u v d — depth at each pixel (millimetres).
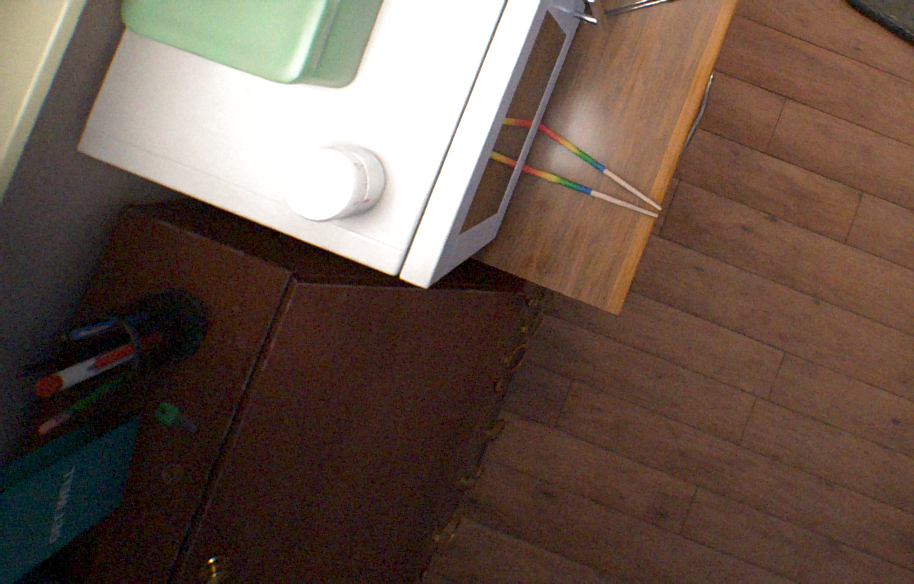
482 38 533
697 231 1698
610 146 798
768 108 1710
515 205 796
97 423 668
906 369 1683
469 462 1263
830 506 1669
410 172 528
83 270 682
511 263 793
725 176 1703
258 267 674
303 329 683
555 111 800
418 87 531
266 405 674
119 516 665
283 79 444
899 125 1708
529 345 1687
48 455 615
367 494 804
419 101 531
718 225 1699
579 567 1665
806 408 1679
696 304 1691
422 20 533
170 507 665
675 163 800
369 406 772
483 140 531
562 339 1688
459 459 910
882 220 1698
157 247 675
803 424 1678
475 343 874
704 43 803
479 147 531
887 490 1671
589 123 799
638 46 803
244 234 736
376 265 525
